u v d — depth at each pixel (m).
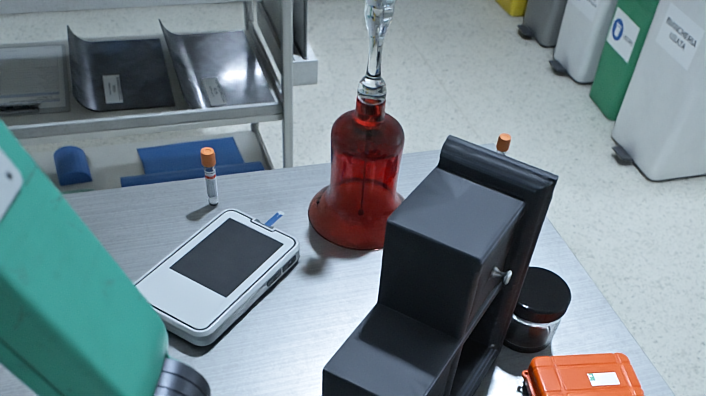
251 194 0.898
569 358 0.729
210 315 0.728
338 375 0.581
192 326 0.717
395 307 0.631
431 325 0.622
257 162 2.010
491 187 0.603
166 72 1.787
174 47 1.843
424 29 3.136
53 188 0.318
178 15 3.001
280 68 1.762
